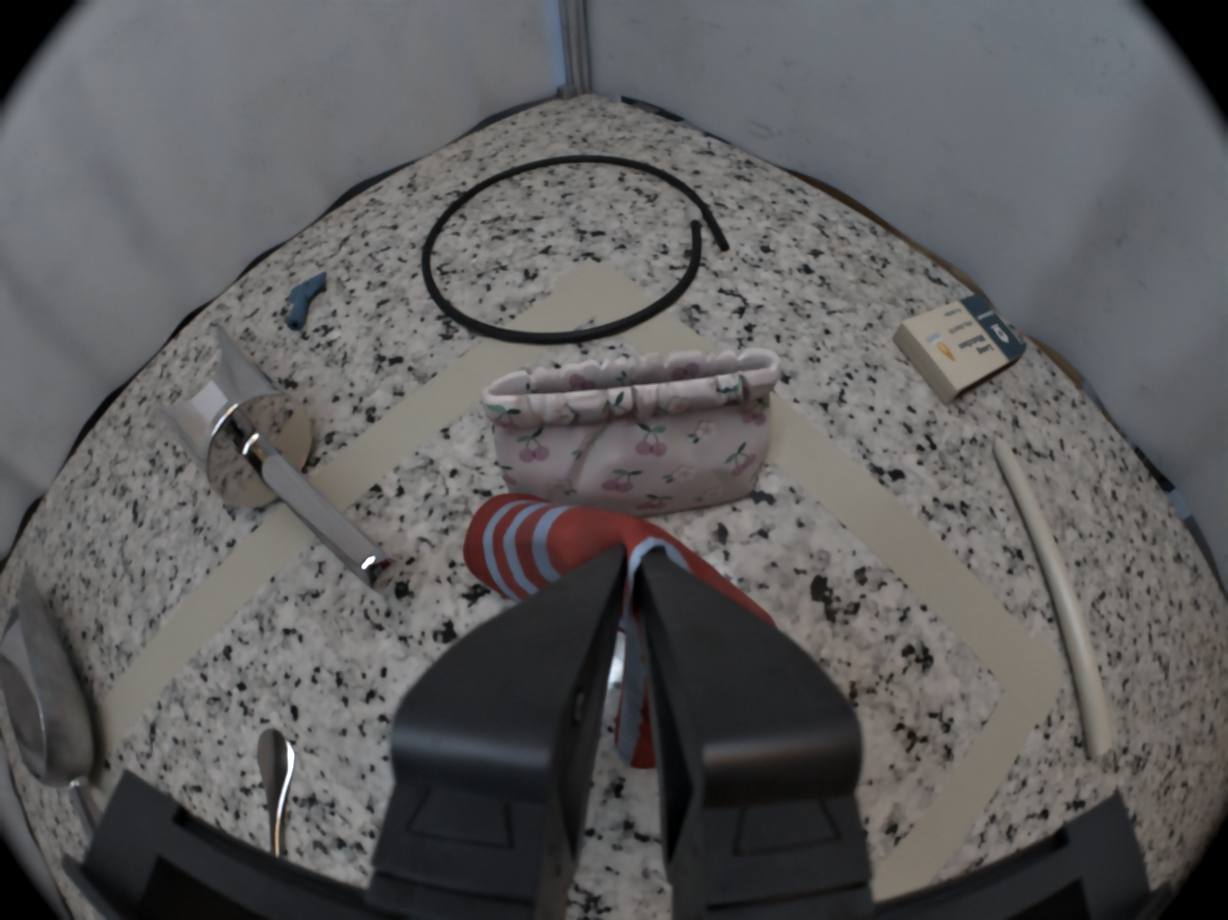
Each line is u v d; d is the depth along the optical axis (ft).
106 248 0.876
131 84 0.589
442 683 0.188
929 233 1.206
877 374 1.041
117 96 0.569
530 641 0.232
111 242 0.885
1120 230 0.664
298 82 1.053
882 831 0.632
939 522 0.880
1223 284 0.420
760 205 1.325
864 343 1.082
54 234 0.657
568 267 1.216
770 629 0.240
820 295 1.152
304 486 0.769
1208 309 0.503
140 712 0.726
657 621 0.277
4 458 0.782
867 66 0.966
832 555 0.867
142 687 0.755
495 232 1.302
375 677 0.798
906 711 0.728
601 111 1.649
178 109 0.790
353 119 1.299
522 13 1.350
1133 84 0.349
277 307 1.244
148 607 0.846
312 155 1.283
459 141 1.598
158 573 0.886
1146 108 0.363
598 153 1.483
